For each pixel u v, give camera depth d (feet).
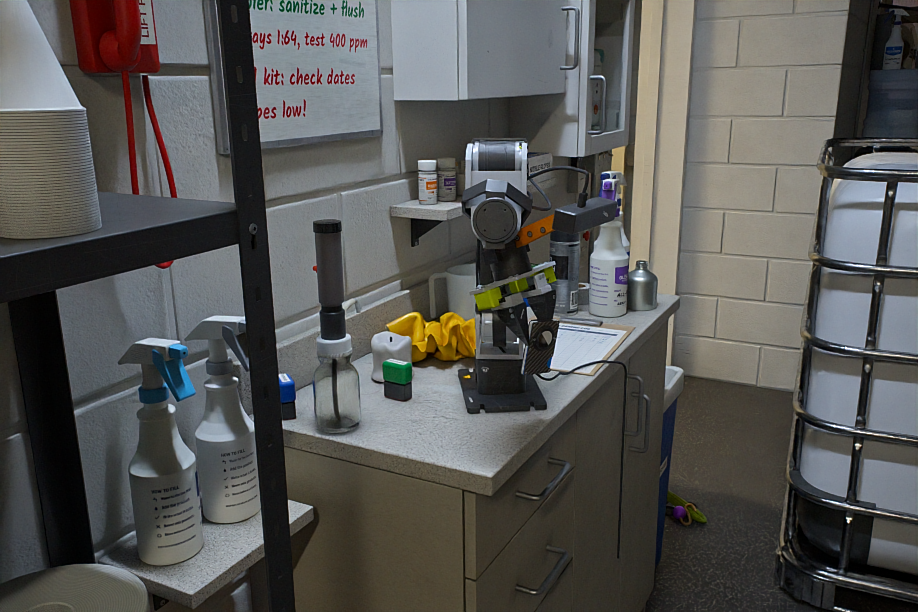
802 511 7.515
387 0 5.054
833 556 7.462
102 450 3.574
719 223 12.278
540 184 6.422
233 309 4.177
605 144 6.978
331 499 4.098
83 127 2.067
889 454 6.905
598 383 4.842
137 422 3.723
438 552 3.854
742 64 11.607
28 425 3.229
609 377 5.034
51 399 3.298
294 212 4.509
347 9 4.644
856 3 11.897
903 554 7.082
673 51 11.788
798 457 7.599
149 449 3.461
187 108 3.765
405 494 3.863
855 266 6.558
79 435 3.462
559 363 4.959
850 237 6.673
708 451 10.493
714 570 8.003
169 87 3.663
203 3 3.766
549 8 5.925
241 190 2.449
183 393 3.361
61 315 3.321
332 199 4.796
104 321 3.503
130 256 2.134
